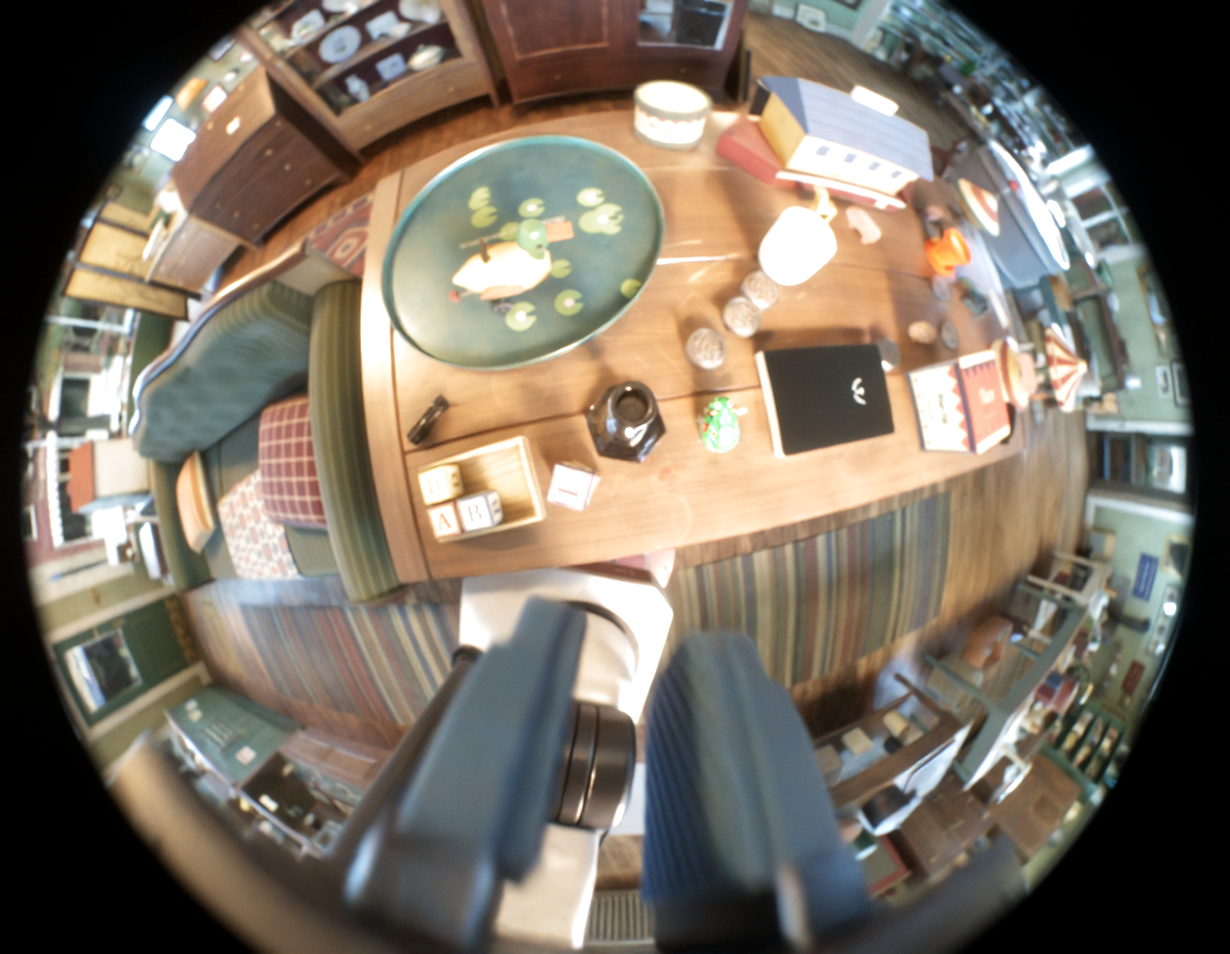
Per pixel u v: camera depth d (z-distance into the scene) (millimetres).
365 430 577
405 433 429
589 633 440
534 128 371
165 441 524
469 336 410
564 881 157
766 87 539
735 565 1208
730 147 342
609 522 434
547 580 505
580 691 363
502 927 102
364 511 561
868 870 816
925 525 1175
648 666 517
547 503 433
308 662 1333
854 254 383
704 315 405
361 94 576
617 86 885
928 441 385
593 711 308
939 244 332
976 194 226
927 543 1183
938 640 1243
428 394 423
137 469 525
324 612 1286
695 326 407
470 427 426
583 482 345
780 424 390
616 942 881
